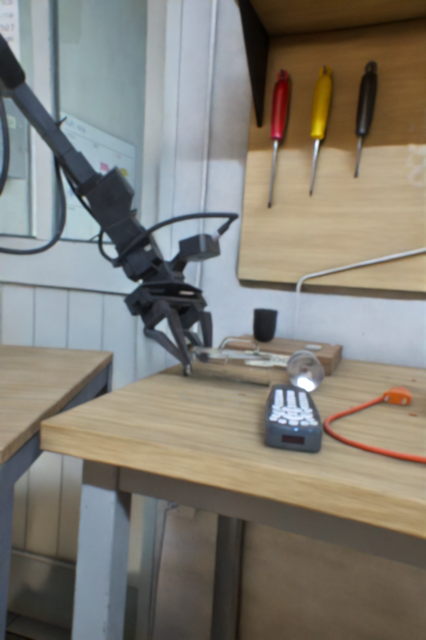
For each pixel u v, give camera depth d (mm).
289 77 958
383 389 758
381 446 519
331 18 888
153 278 769
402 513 416
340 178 945
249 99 1002
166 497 526
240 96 1007
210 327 782
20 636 1419
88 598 563
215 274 1061
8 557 512
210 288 1068
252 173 997
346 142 936
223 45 1010
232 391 683
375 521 424
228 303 1058
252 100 983
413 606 1001
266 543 1085
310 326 1008
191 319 791
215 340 1077
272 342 921
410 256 919
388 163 917
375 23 902
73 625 573
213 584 1136
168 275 754
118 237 783
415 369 925
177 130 1056
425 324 940
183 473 477
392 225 924
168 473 483
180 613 1170
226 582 1043
